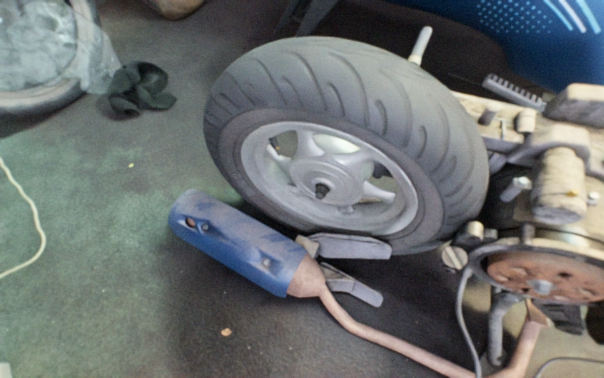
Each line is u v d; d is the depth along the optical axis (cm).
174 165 87.6
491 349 61.9
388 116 34.2
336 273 67.3
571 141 40.6
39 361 63.6
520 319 68.6
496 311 57.9
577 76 64.4
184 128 94.8
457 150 36.4
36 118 95.0
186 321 66.7
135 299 69.0
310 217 68.1
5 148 89.2
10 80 95.3
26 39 97.0
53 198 81.6
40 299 69.2
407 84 34.3
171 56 111.6
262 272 61.7
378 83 33.8
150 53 112.0
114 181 84.5
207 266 72.7
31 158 87.8
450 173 37.9
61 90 93.9
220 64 110.4
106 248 74.9
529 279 43.8
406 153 37.0
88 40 97.3
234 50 114.5
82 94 100.7
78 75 96.5
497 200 47.2
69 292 69.9
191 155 89.5
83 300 69.0
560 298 45.3
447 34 120.3
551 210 37.5
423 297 70.0
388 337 63.3
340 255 65.0
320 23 113.7
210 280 71.1
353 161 48.2
